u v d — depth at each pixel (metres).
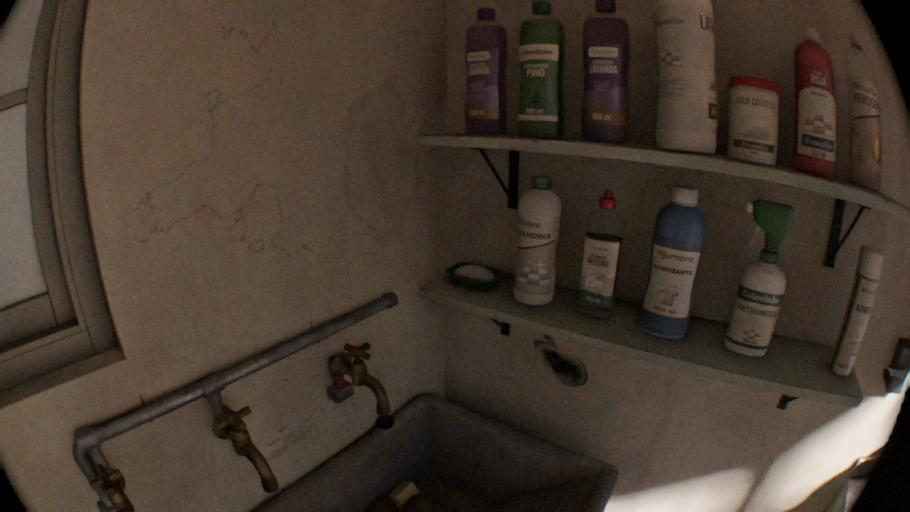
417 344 1.065
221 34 0.506
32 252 0.389
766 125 0.471
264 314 0.672
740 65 0.570
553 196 0.761
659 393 0.819
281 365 0.717
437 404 1.063
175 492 0.538
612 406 0.900
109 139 0.410
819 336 0.564
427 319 1.082
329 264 0.778
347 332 0.848
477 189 0.991
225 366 0.618
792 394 0.469
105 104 0.392
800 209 0.560
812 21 0.432
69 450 0.374
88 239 0.441
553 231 0.769
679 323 0.644
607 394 0.902
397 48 0.810
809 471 0.574
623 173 0.772
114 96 0.400
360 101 0.762
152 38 0.421
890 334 0.419
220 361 0.609
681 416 0.793
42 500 0.289
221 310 0.601
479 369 1.126
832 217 0.515
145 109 0.443
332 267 0.785
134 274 0.473
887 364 0.420
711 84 0.510
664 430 0.824
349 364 0.780
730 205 0.652
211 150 0.542
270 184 0.640
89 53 0.350
